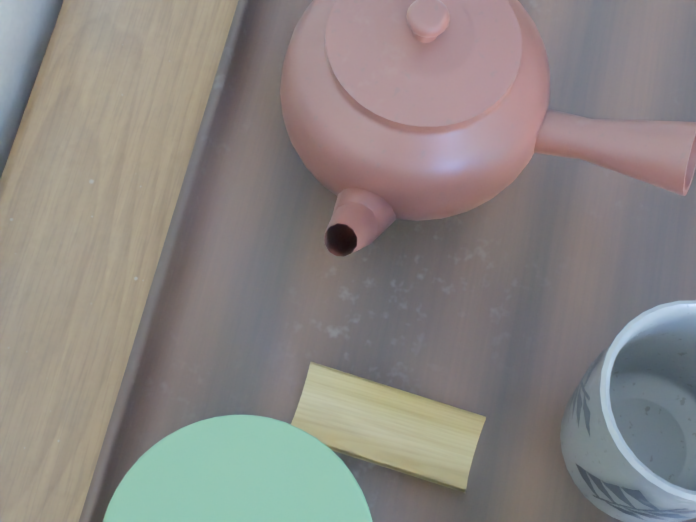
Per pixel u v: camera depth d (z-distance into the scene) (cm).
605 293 45.0
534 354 44.0
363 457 41.5
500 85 39.6
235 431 29.9
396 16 40.1
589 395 36.8
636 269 45.5
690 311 36.3
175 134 47.6
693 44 49.5
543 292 45.0
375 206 40.6
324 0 42.0
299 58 41.3
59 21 49.6
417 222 45.9
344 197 41.0
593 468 37.4
